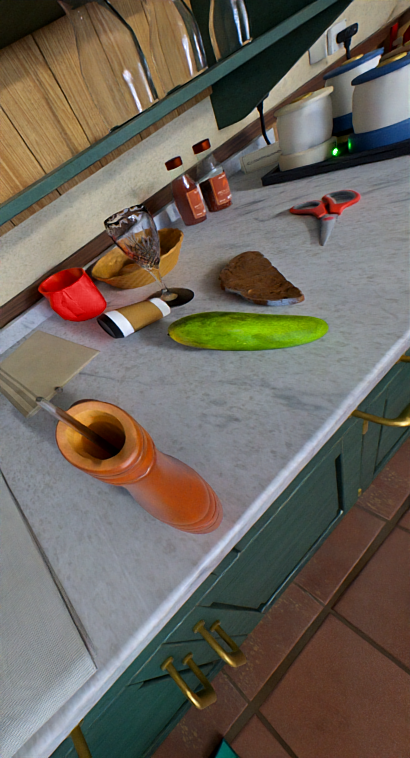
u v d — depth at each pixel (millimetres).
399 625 509
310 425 229
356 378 238
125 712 325
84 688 180
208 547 202
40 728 176
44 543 262
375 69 415
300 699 502
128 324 414
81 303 515
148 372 363
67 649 194
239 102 675
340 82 538
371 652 503
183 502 175
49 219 622
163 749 532
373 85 420
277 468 218
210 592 307
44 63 507
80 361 450
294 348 288
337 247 367
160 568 207
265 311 344
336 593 570
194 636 342
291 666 532
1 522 297
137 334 437
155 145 682
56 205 619
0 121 506
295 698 505
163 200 722
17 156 538
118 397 356
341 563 596
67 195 623
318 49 791
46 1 418
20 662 200
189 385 317
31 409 419
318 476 358
